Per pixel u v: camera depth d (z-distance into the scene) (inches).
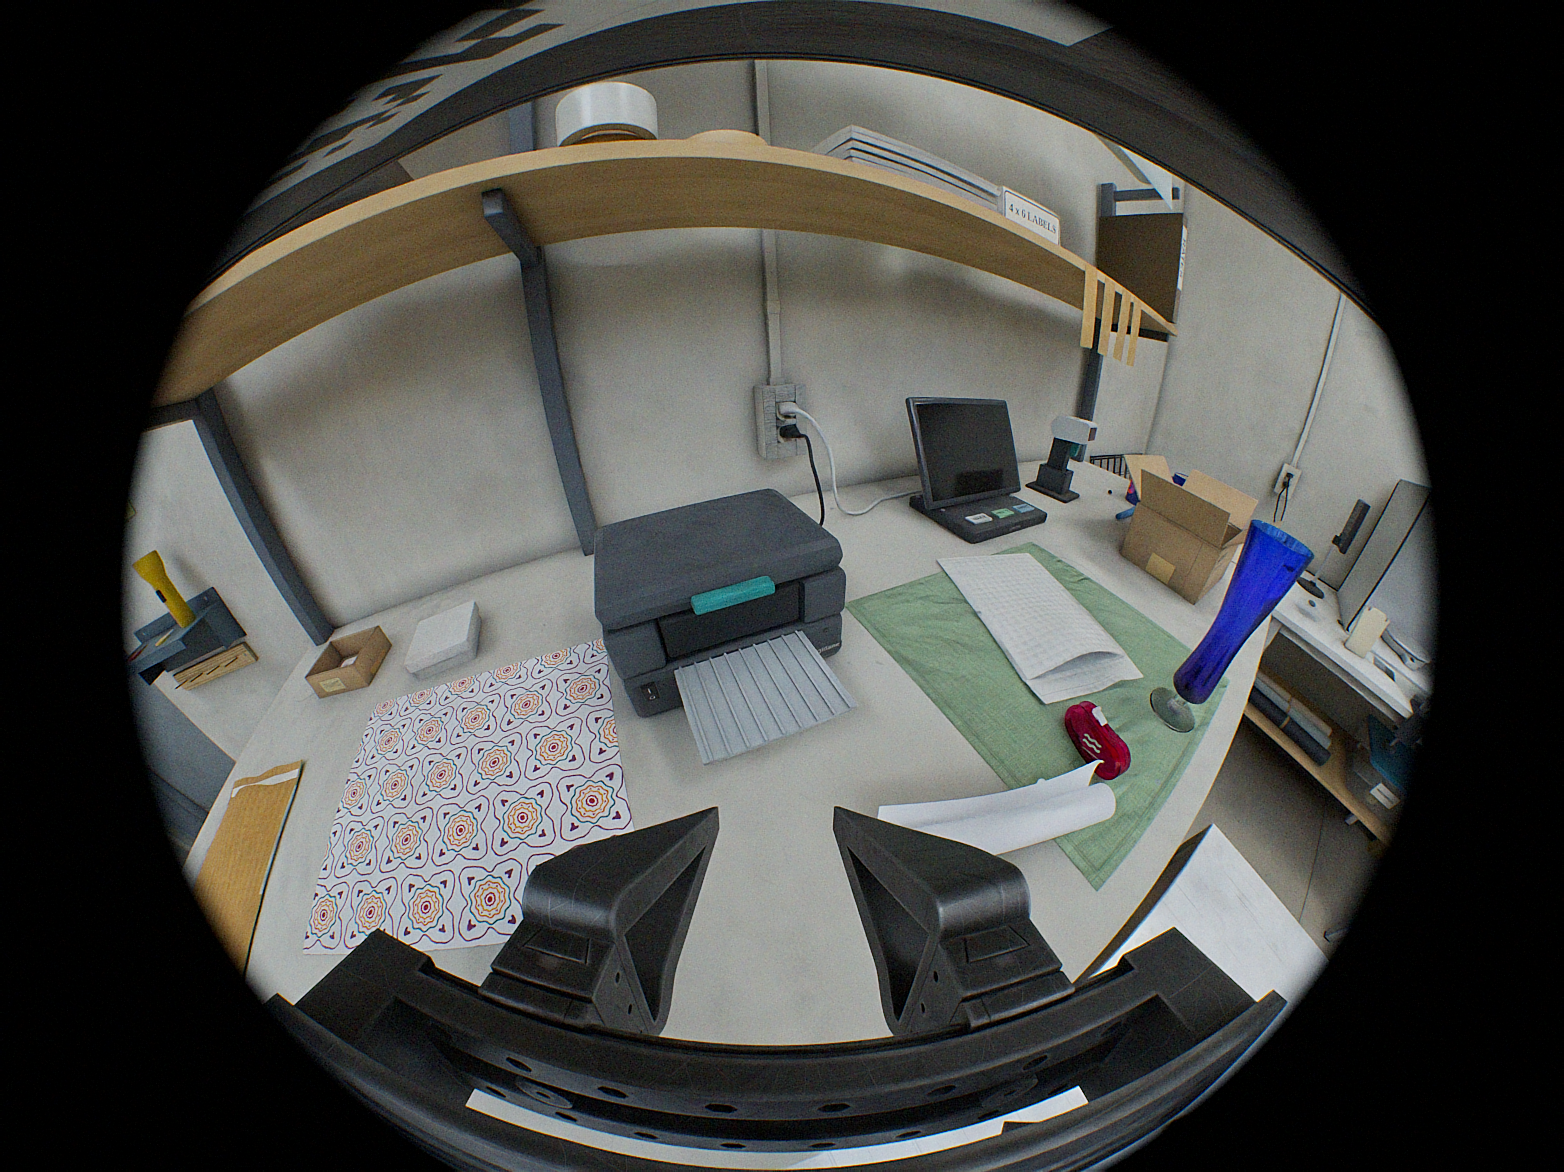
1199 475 18.85
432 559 19.47
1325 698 24.45
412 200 4.84
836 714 10.16
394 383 13.37
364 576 17.31
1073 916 6.19
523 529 21.64
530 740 11.66
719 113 11.83
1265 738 34.66
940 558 20.49
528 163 5.85
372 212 4.36
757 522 13.18
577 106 6.03
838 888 8.01
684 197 10.72
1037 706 11.95
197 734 13.93
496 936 6.18
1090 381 33.48
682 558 11.42
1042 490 28.97
